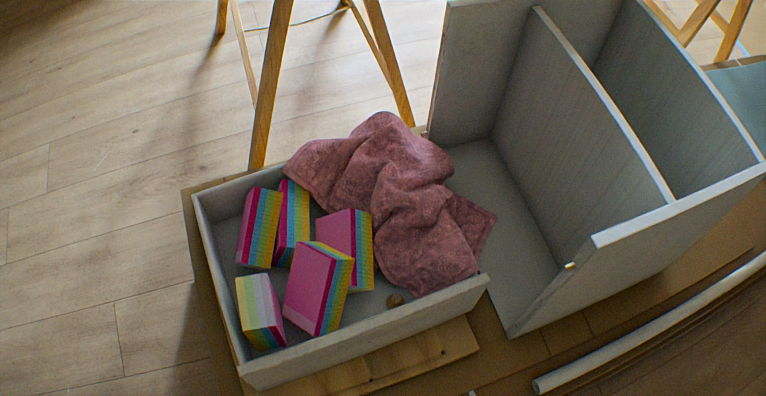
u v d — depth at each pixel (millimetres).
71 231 1153
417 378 765
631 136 584
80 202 1197
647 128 794
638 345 792
